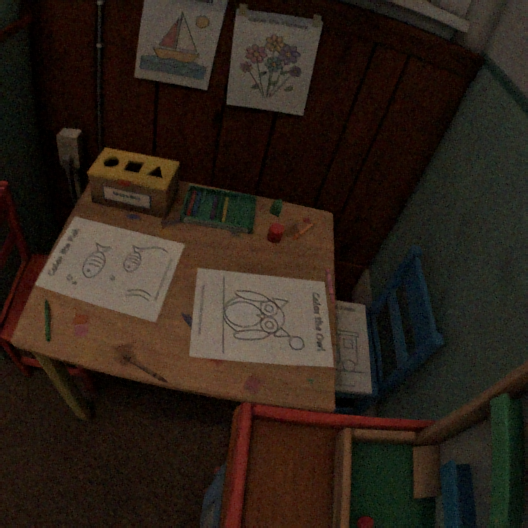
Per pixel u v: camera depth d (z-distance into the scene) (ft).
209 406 3.827
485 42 2.552
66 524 2.718
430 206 3.401
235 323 2.509
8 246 2.862
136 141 3.615
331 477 1.161
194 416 3.727
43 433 3.210
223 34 2.763
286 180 3.868
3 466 2.856
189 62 2.939
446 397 2.540
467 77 2.769
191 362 2.289
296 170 3.764
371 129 3.337
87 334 2.238
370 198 3.945
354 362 3.323
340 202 4.028
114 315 2.361
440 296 2.964
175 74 3.029
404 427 1.265
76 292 2.387
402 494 1.111
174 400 3.785
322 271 2.925
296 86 3.059
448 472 0.948
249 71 2.984
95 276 2.492
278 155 3.651
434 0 2.371
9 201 2.726
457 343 2.580
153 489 3.176
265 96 3.156
